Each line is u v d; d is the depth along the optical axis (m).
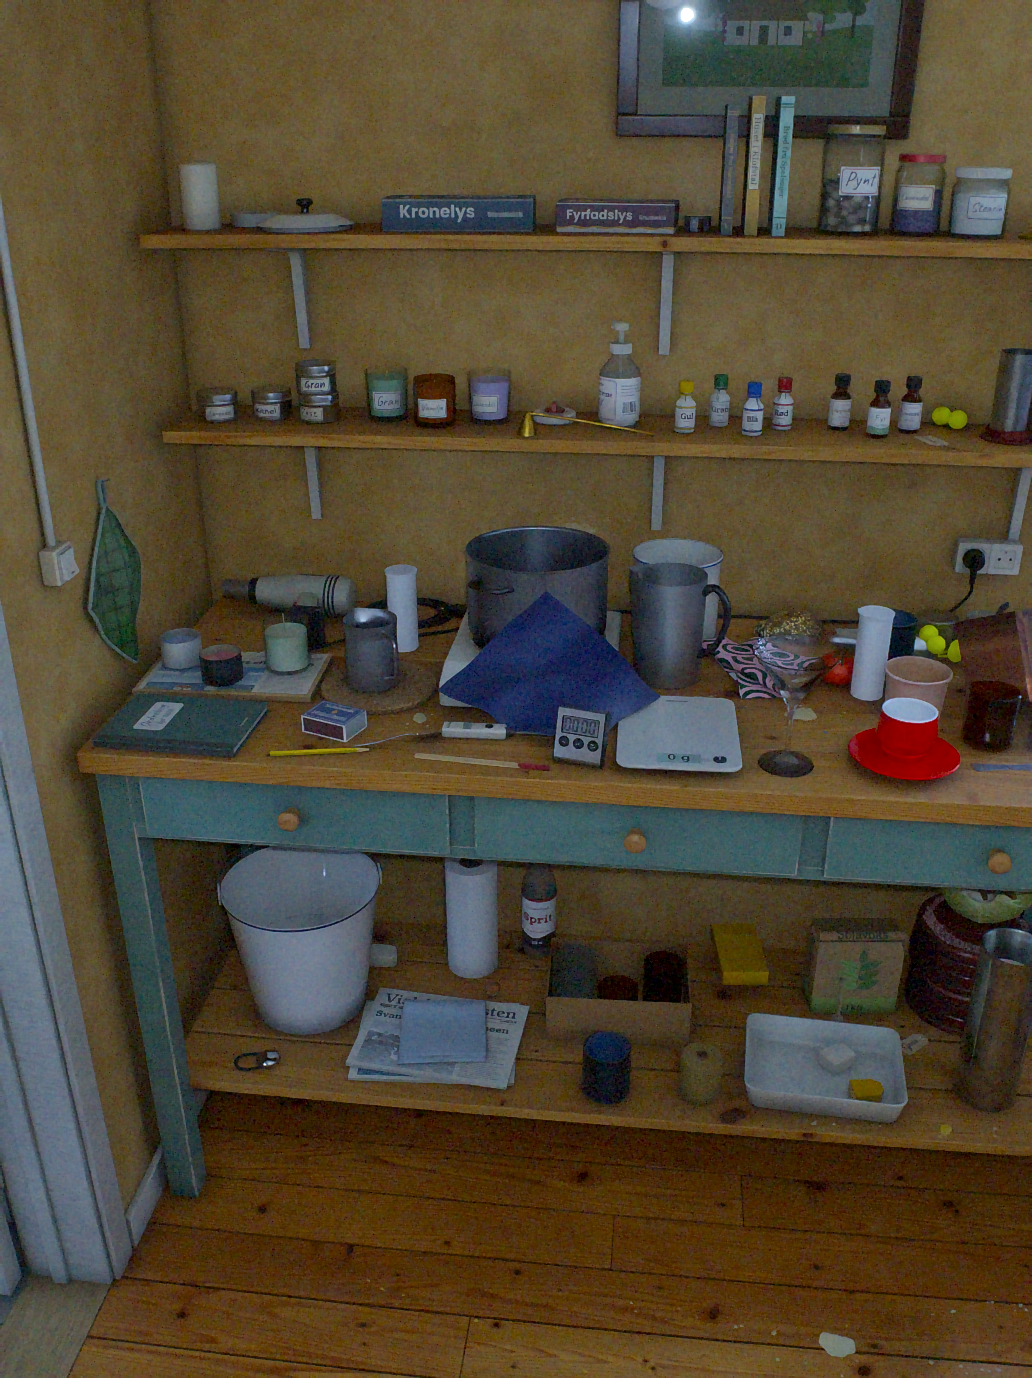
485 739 1.758
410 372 2.079
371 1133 2.274
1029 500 2.047
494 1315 1.924
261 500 2.209
